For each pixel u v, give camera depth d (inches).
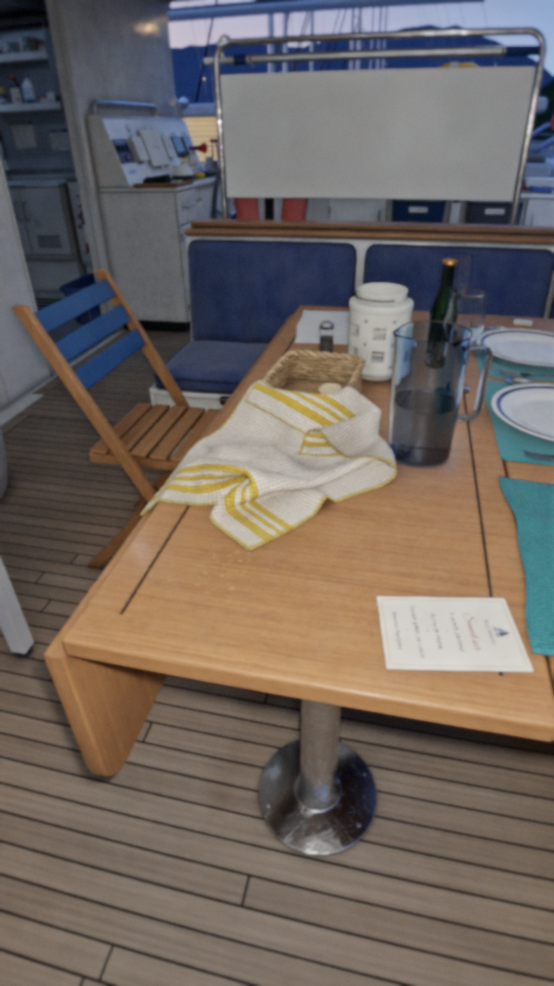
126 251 144.98
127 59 144.12
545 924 38.40
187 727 52.26
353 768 48.13
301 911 39.50
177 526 30.52
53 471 92.29
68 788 47.37
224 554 28.45
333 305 85.90
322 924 38.80
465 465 35.53
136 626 24.39
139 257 145.11
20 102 175.87
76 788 47.37
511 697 21.03
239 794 46.83
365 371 46.71
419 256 80.31
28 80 172.04
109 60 136.08
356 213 154.22
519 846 42.86
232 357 82.81
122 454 59.22
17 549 75.07
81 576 70.33
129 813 45.56
